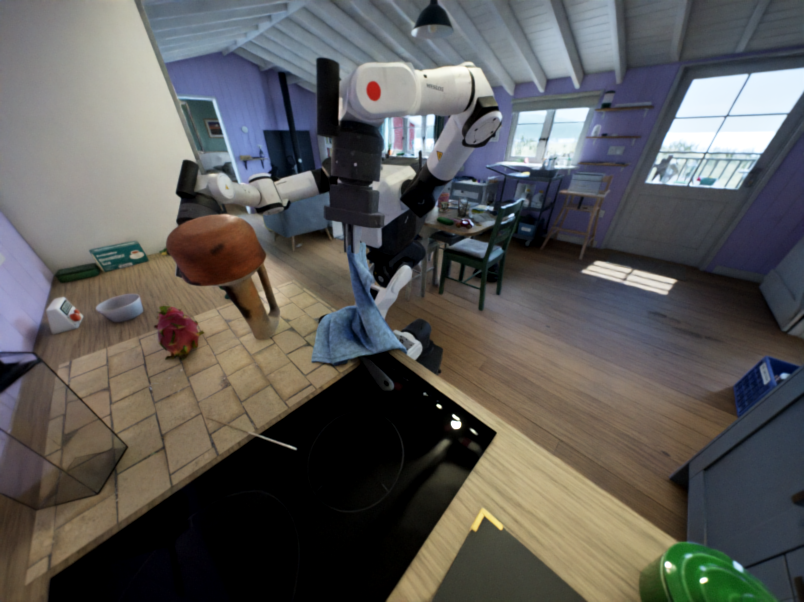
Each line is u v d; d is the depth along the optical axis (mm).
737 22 2005
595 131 2988
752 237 2600
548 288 2618
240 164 4818
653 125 2768
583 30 2367
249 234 488
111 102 909
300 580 293
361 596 283
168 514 346
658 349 1867
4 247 742
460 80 451
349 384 523
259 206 926
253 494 364
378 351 572
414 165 904
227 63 4202
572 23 2315
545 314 2239
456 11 2367
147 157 1016
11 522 344
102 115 905
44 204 888
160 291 854
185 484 379
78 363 583
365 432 438
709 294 2498
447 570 302
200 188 669
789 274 2243
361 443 422
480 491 368
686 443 1302
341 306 2369
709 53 2344
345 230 498
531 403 1498
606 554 313
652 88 2678
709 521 842
